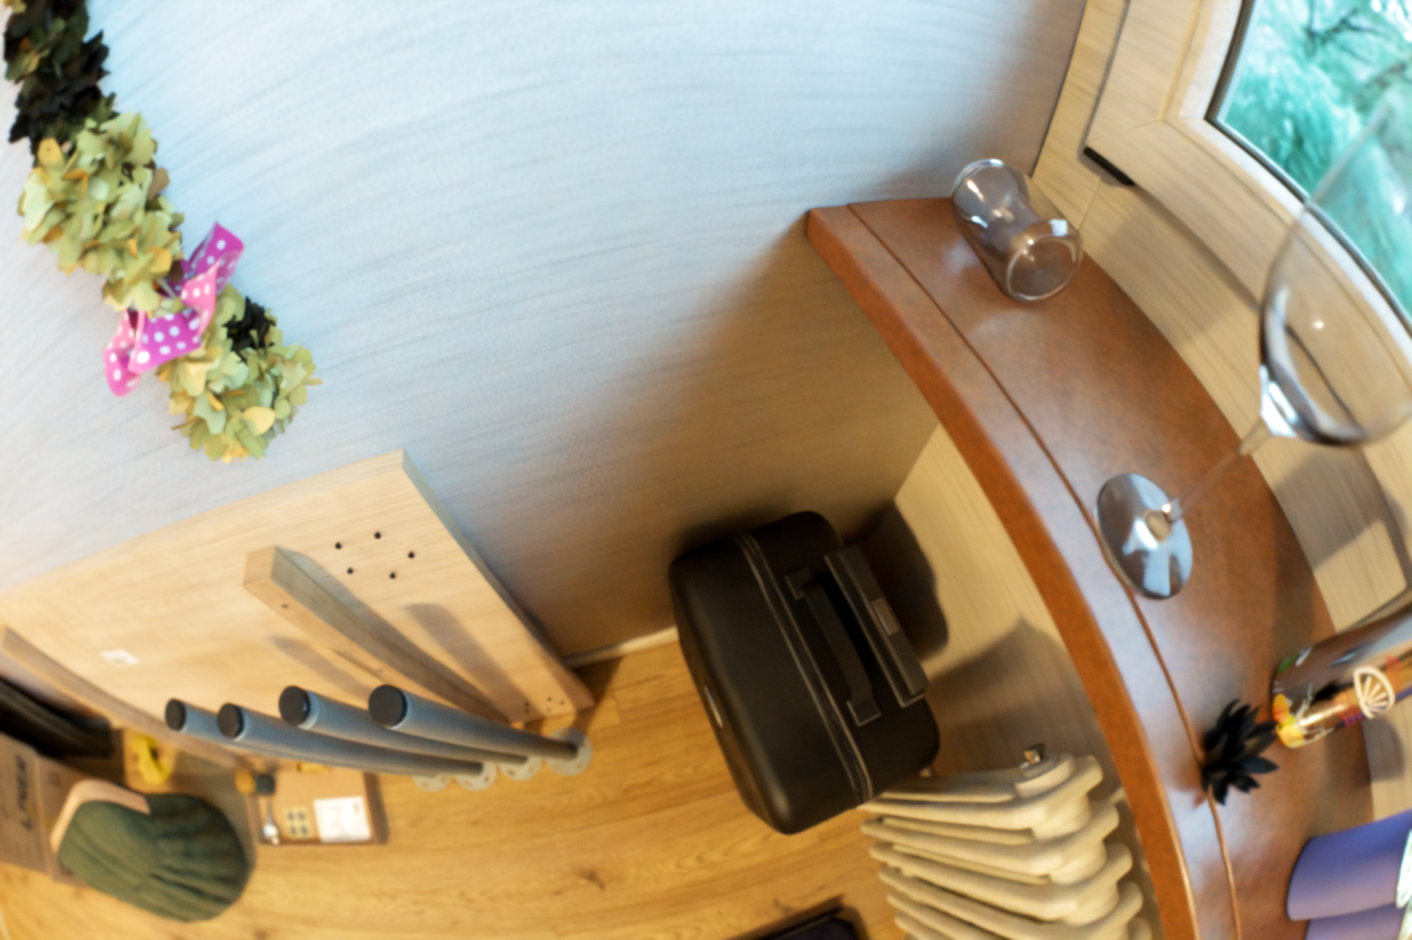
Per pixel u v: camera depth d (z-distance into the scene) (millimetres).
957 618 736
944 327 277
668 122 270
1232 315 221
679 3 211
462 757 695
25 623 310
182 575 390
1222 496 211
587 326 380
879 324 305
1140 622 178
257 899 662
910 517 823
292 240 240
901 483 815
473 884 798
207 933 541
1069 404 247
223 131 168
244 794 822
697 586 622
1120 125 241
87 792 374
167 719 336
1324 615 157
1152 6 162
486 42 199
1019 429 237
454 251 293
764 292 405
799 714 535
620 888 817
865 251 315
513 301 340
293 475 390
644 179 297
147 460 299
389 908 735
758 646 580
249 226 219
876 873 817
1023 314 286
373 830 806
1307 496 181
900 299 289
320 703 392
